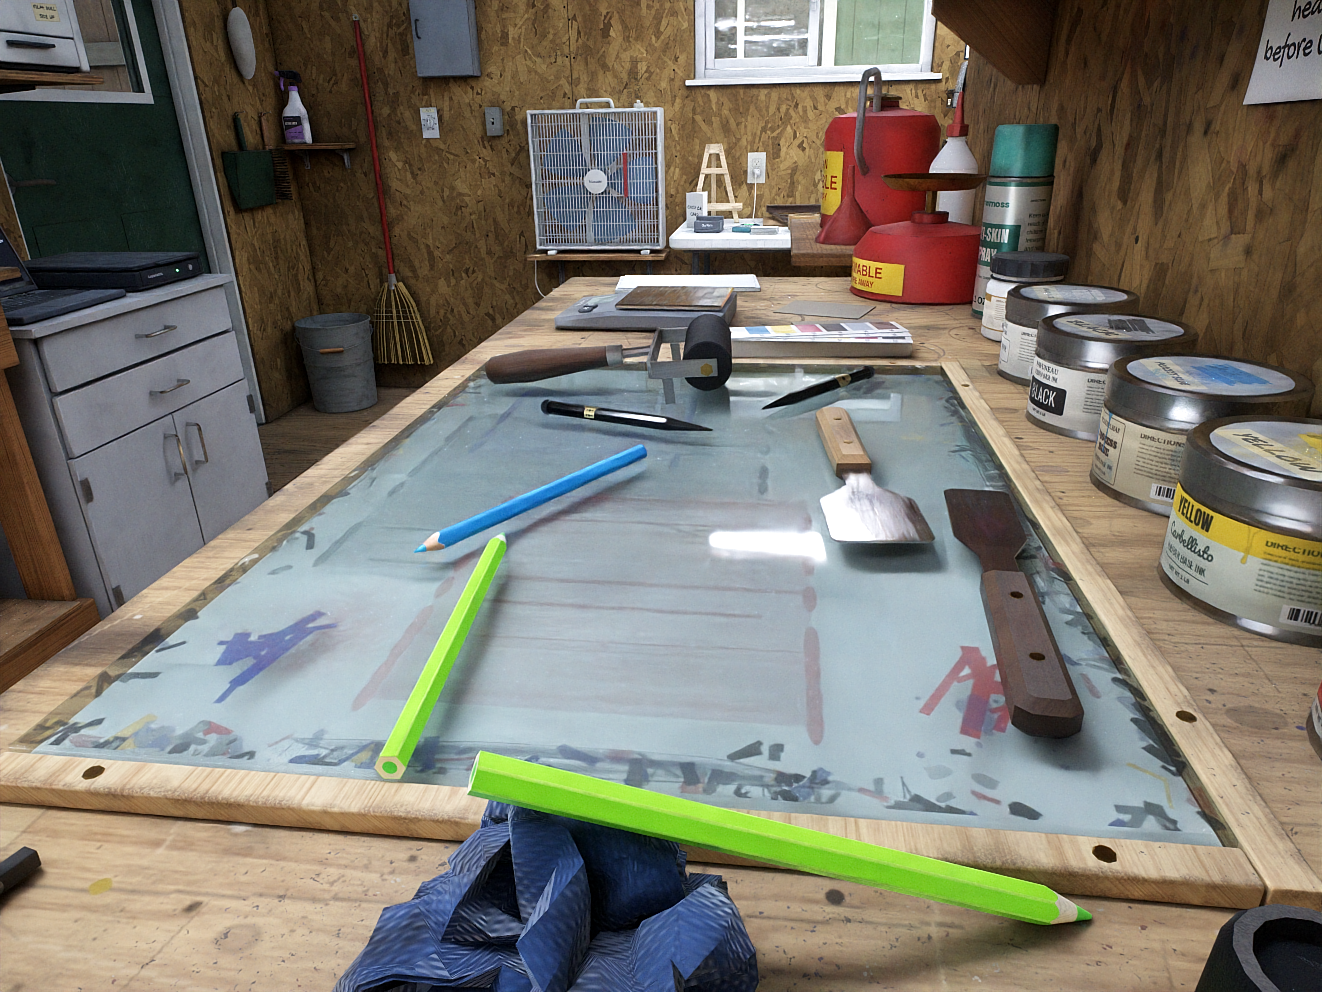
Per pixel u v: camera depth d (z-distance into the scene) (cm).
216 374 227.2
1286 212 55.0
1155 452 47.7
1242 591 37.1
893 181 103.8
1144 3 78.3
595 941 20.7
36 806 29.2
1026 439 60.1
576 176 348.0
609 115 340.3
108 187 281.6
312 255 385.3
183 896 25.6
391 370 401.9
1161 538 45.8
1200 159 66.7
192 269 223.9
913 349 84.0
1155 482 48.1
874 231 107.4
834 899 25.0
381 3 341.8
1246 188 59.9
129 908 25.3
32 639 172.8
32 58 195.5
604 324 93.3
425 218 372.5
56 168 261.3
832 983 22.6
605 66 340.2
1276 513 35.2
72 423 181.5
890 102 142.9
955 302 102.9
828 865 21.9
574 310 96.9
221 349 228.9
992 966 23.0
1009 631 33.1
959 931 24.0
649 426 60.3
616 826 20.9
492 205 366.7
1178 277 69.7
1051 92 105.0
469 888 20.0
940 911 24.6
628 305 92.6
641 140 349.1
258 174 337.8
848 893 25.2
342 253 383.2
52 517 188.0
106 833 28.0
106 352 190.0
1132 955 23.2
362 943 24.0
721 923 19.7
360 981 18.8
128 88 390.8
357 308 392.2
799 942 23.8
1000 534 42.3
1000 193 90.0
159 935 24.4
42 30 198.1
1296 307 53.6
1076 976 22.7
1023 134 87.0
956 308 101.4
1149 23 77.0
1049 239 103.8
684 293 97.7
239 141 331.6
